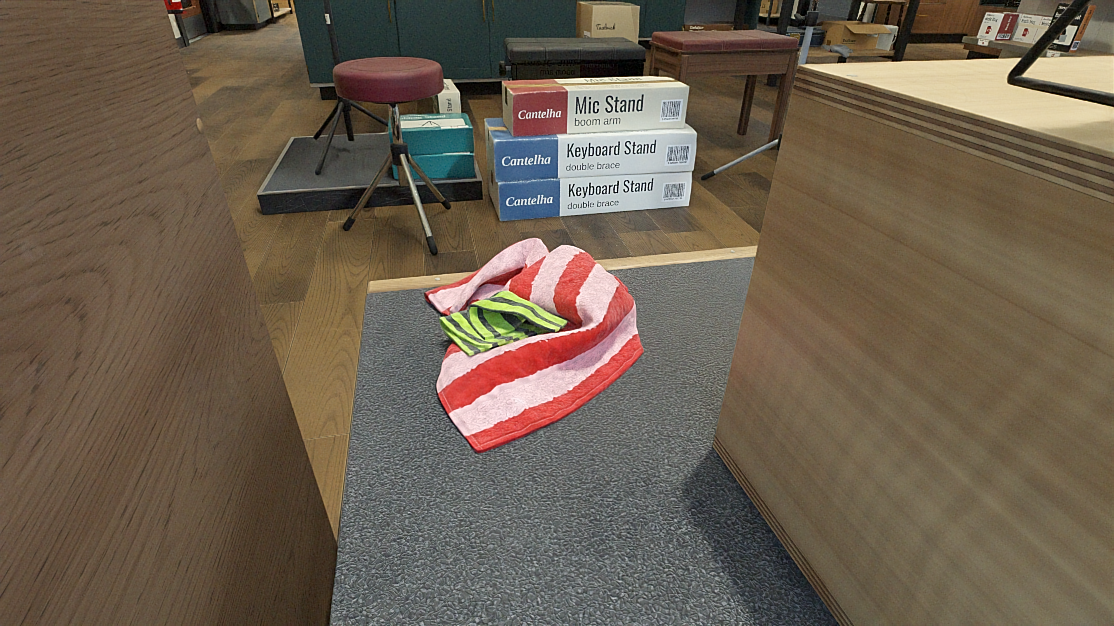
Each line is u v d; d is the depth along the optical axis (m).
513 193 1.937
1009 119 0.218
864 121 0.279
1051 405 0.214
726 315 0.654
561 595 0.367
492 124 2.001
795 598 0.367
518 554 0.391
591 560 0.388
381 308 0.655
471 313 0.588
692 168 2.036
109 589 0.276
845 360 0.315
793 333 0.356
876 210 0.280
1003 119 0.218
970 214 0.234
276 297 1.532
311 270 1.662
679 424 0.502
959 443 0.254
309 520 0.638
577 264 0.614
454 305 0.599
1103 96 0.245
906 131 0.257
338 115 2.206
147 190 0.357
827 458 0.342
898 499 0.293
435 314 0.646
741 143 2.848
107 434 0.289
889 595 0.308
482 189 2.243
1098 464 0.201
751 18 5.666
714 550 0.396
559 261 0.624
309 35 3.245
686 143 1.980
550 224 1.967
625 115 1.925
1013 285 0.221
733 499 0.434
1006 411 0.231
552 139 1.871
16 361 0.233
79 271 0.281
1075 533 0.211
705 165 2.542
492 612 0.357
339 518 0.943
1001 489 0.238
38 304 0.250
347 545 0.395
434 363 0.570
